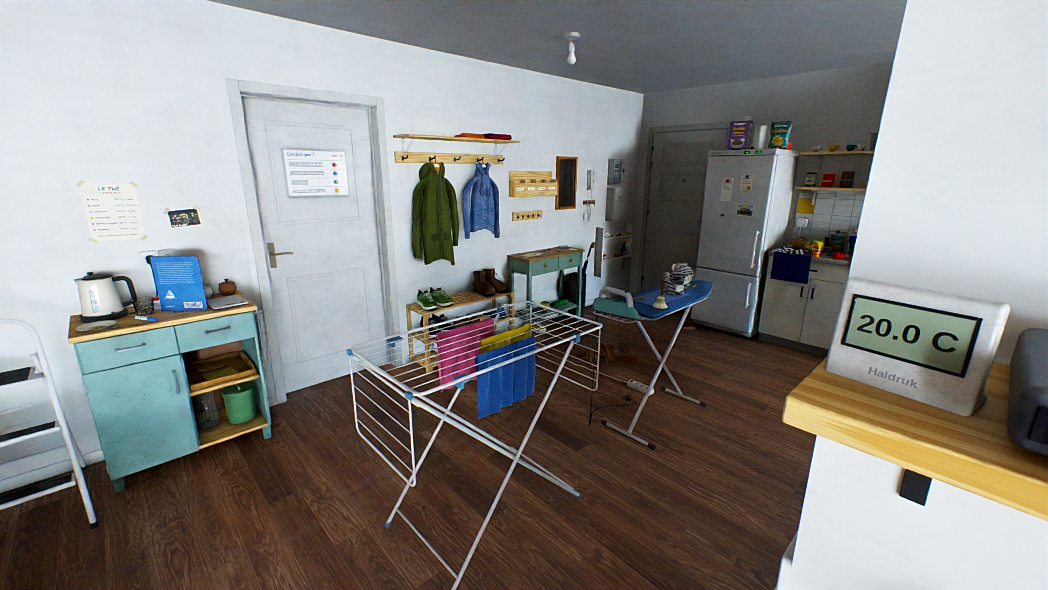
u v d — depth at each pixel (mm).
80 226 2319
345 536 2035
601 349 3942
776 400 3255
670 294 2796
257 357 2620
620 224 5594
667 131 5251
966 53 303
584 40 3151
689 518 2152
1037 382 209
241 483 2372
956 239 321
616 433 2830
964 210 316
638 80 4565
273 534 2047
